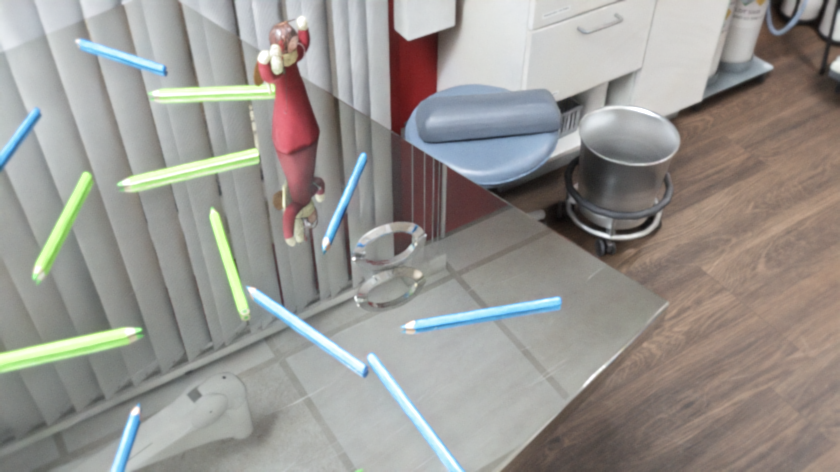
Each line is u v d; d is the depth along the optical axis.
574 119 2.576
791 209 2.486
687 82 2.600
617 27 2.253
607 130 2.328
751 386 2.021
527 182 2.568
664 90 2.556
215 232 0.964
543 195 2.525
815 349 2.104
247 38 1.979
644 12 2.278
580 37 2.193
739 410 1.971
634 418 1.953
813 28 3.250
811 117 2.824
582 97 2.508
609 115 2.298
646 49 2.383
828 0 3.280
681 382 2.028
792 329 2.151
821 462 1.872
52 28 1.713
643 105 2.542
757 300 2.223
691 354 2.090
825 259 2.335
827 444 1.906
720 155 2.671
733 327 2.155
